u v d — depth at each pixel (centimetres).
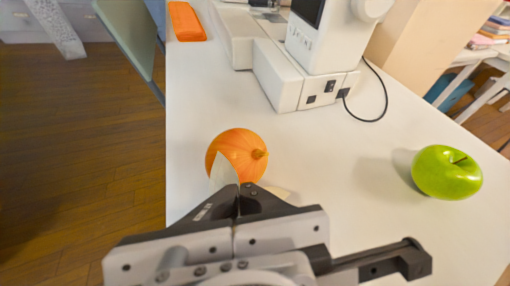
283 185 26.0
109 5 39.9
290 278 5.8
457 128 43.4
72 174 88.1
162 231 7.6
